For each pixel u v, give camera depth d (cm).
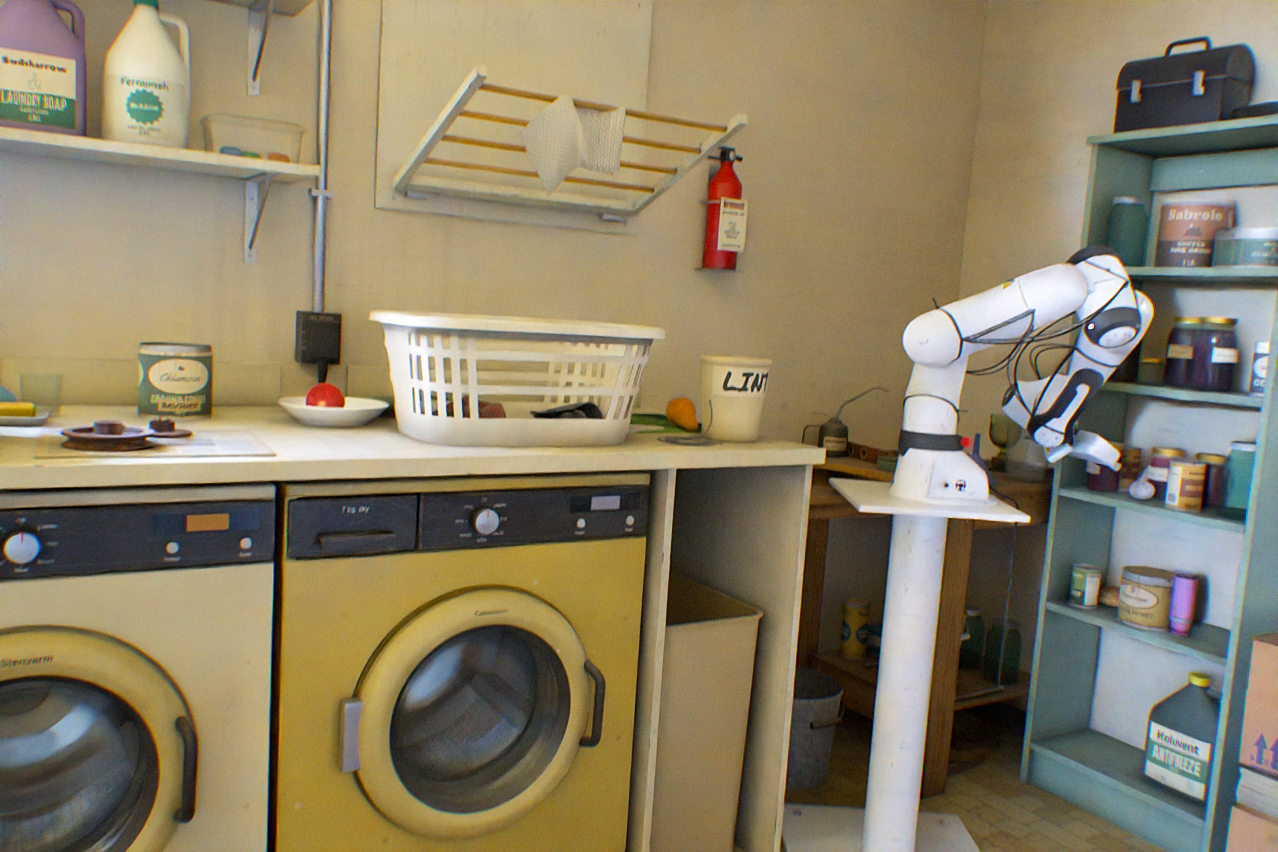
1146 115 255.9
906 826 230.1
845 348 311.9
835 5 292.7
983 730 317.2
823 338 307.0
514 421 188.4
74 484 144.9
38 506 148.9
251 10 215.4
